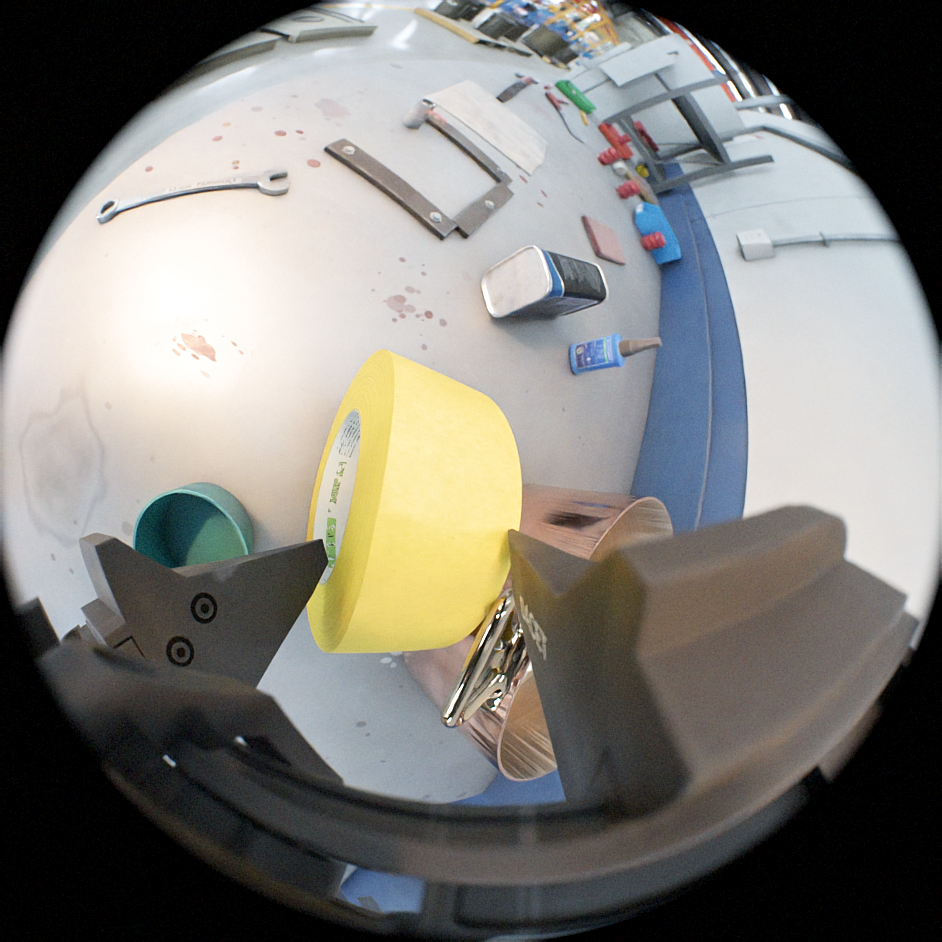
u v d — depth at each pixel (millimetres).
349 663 184
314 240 158
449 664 145
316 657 169
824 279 237
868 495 141
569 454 329
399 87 161
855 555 136
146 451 105
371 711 191
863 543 130
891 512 99
